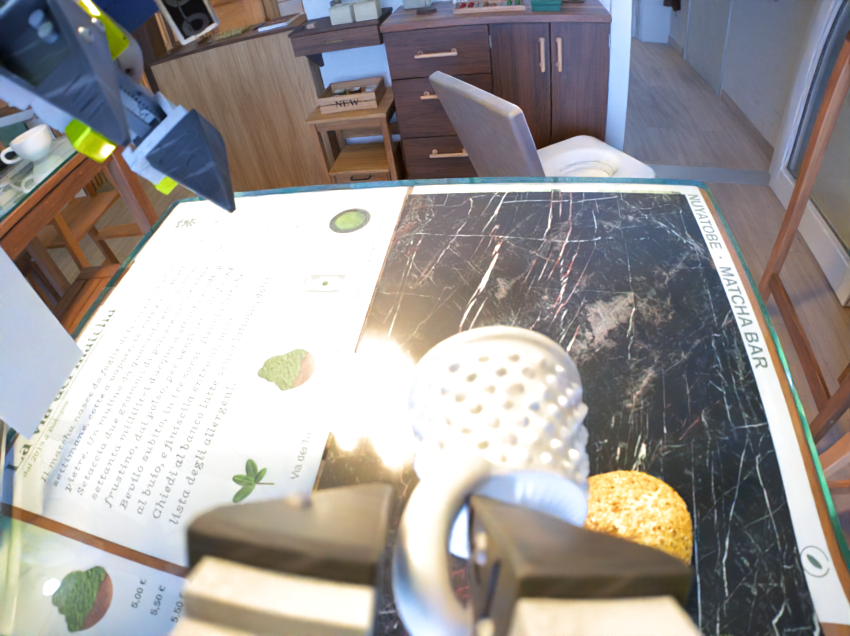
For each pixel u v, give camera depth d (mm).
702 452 250
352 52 2088
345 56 2106
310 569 56
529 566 58
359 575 56
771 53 2143
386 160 2189
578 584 56
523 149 1138
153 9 196
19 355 283
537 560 60
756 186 2186
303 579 55
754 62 2365
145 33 2051
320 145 2090
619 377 295
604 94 1710
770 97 2244
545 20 1525
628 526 196
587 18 1490
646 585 57
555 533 77
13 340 278
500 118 1103
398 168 2302
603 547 68
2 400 269
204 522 57
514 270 377
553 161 1618
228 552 55
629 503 204
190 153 202
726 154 2430
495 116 1119
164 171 203
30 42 117
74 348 338
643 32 3990
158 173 222
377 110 1961
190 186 200
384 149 2274
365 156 2249
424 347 334
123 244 2574
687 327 314
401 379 317
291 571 56
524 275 372
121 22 185
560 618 52
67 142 898
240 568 55
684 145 2531
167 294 434
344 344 360
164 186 244
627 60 1898
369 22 1731
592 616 53
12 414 276
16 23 114
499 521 85
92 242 2677
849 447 780
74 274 2450
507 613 59
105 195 1716
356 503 87
